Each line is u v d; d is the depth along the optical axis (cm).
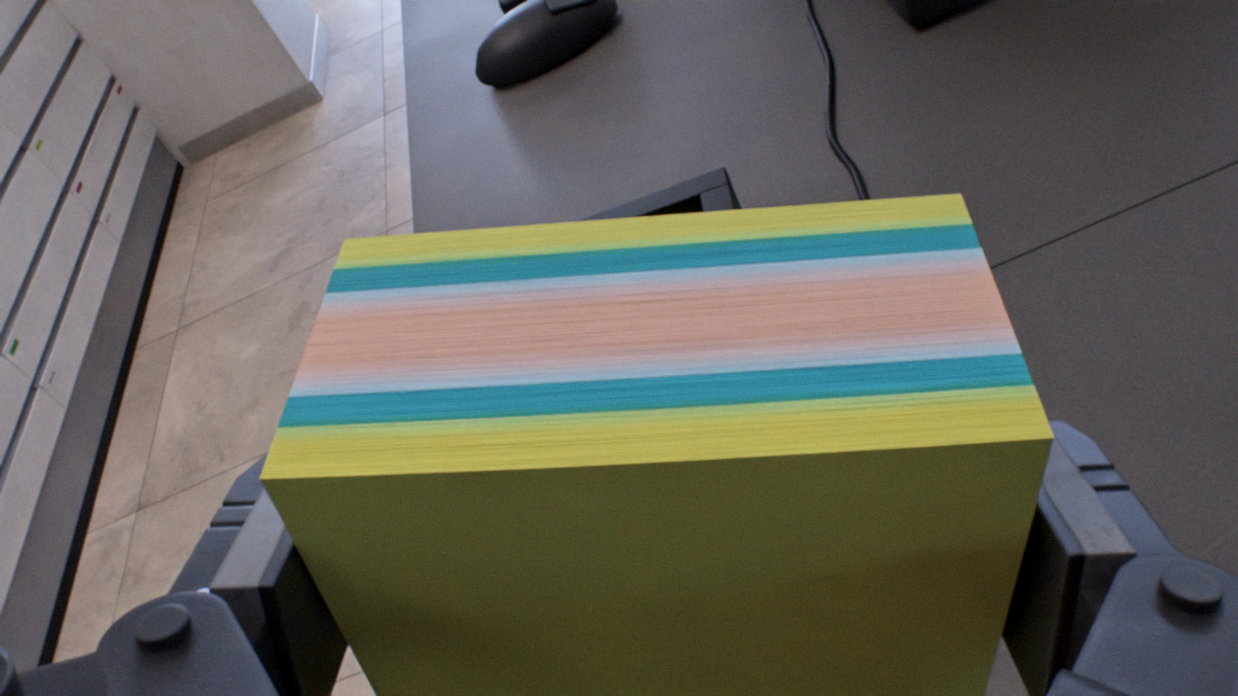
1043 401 37.2
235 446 215.4
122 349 255.1
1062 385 37.4
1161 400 35.4
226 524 12.0
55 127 264.2
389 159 276.5
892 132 51.0
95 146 278.9
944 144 48.9
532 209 59.0
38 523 203.4
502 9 77.2
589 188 58.2
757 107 57.1
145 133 309.0
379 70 319.9
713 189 41.8
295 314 241.7
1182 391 35.3
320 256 255.6
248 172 306.5
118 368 250.2
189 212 303.6
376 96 307.5
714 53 62.9
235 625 9.6
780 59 59.5
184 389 238.4
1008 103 49.1
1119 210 41.9
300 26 333.7
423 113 72.9
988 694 31.1
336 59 340.1
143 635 9.3
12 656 183.7
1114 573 10.0
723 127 57.1
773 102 56.8
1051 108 47.7
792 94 56.7
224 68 310.2
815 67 57.6
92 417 233.0
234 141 324.8
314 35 343.1
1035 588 10.9
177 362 247.9
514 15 69.5
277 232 273.2
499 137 66.3
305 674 11.0
